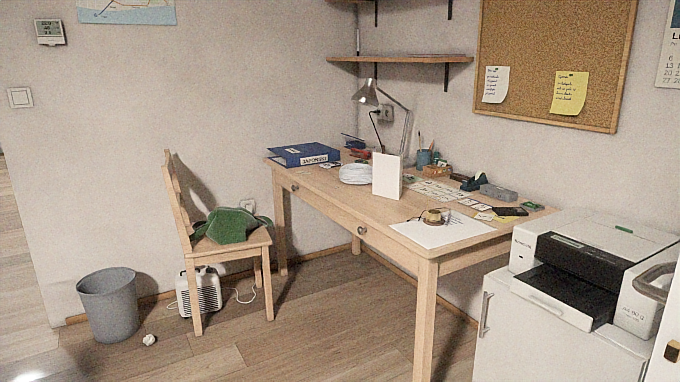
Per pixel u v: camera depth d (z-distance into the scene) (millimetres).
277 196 2402
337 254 2831
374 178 1713
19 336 2019
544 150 1574
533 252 1242
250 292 2393
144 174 2120
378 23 2327
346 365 1820
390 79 2320
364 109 2596
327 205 1841
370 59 2034
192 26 2052
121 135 2019
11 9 1683
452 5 1843
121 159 2047
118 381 1737
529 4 1511
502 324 1295
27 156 1846
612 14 1274
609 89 1322
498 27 1643
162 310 2231
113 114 1978
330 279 2520
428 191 1753
